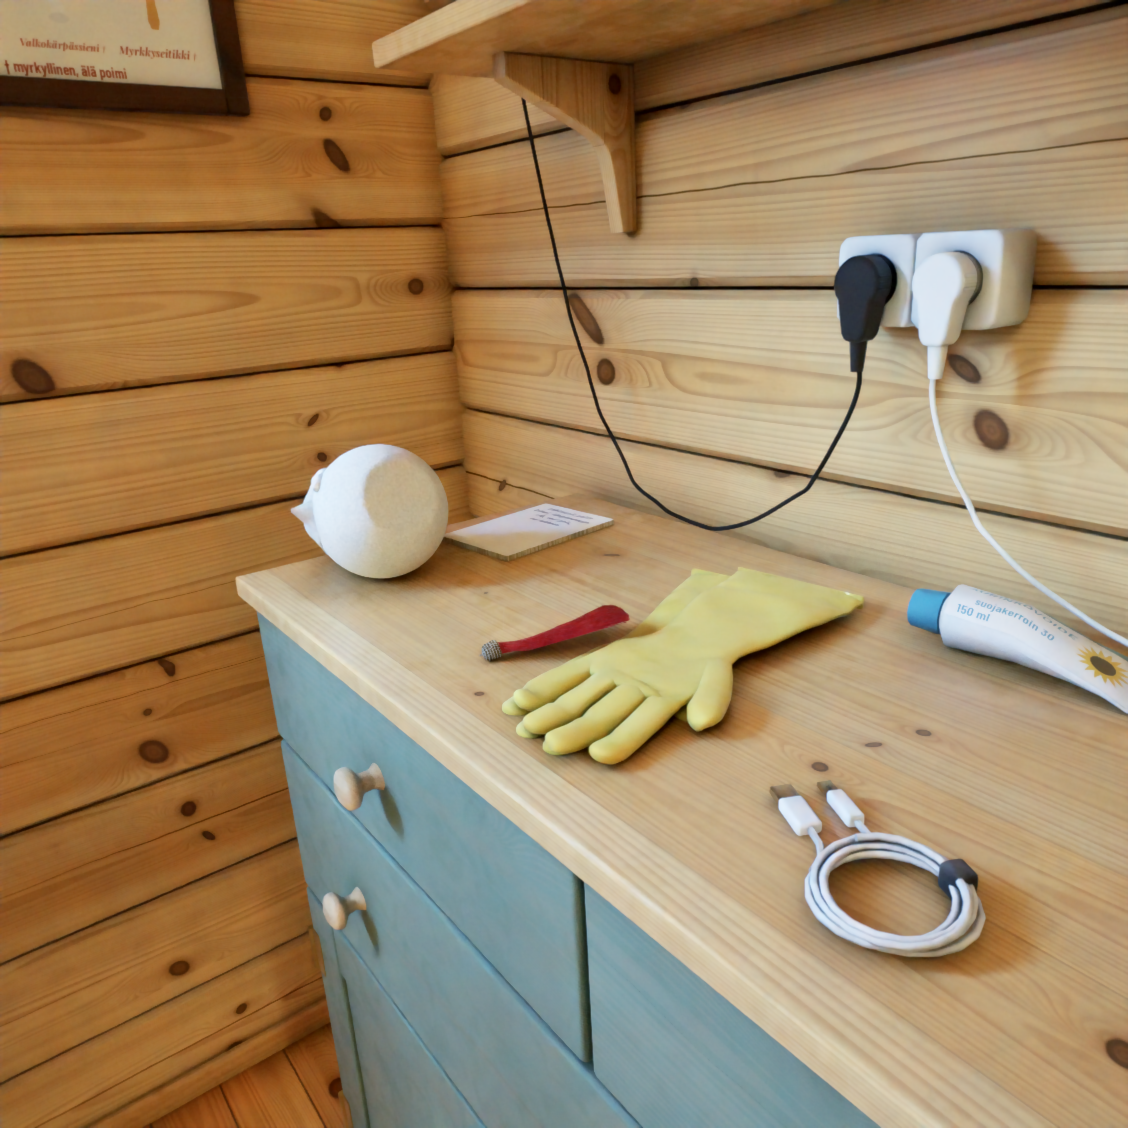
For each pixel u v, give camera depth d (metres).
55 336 0.938
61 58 0.878
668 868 0.406
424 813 0.604
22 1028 1.090
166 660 1.096
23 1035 1.092
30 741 1.017
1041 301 0.600
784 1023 0.330
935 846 0.411
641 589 0.741
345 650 0.653
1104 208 0.555
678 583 0.750
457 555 0.849
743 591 0.681
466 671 0.610
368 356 1.161
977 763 0.474
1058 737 0.494
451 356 1.233
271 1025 1.312
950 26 0.605
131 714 1.080
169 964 1.189
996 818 0.429
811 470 0.790
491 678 0.598
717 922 0.372
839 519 0.776
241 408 1.073
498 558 0.833
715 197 0.800
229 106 0.971
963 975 0.339
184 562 1.075
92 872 1.097
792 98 0.713
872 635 0.633
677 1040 0.412
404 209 1.139
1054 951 0.348
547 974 0.508
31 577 0.978
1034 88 0.571
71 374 0.955
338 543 0.743
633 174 0.870
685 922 0.373
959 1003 0.327
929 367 0.609
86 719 1.049
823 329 0.742
